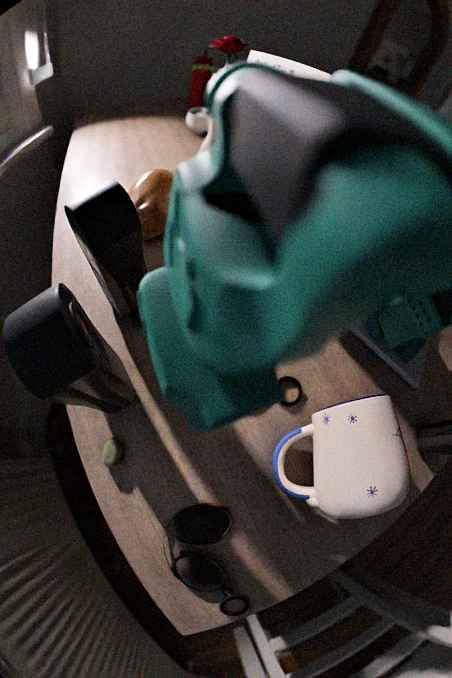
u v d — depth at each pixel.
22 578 0.201
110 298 0.200
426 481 0.227
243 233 0.050
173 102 0.494
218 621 0.137
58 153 0.508
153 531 0.168
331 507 0.151
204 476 0.197
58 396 0.102
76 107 0.574
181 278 0.060
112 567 0.618
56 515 0.482
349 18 0.350
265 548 0.179
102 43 0.328
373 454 0.148
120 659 0.212
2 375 0.517
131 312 0.211
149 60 0.518
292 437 0.200
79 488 0.720
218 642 0.530
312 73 0.094
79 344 0.094
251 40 0.536
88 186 0.296
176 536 0.169
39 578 0.249
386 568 0.767
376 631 0.232
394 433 0.156
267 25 0.448
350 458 0.154
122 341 0.225
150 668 0.249
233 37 0.136
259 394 0.085
